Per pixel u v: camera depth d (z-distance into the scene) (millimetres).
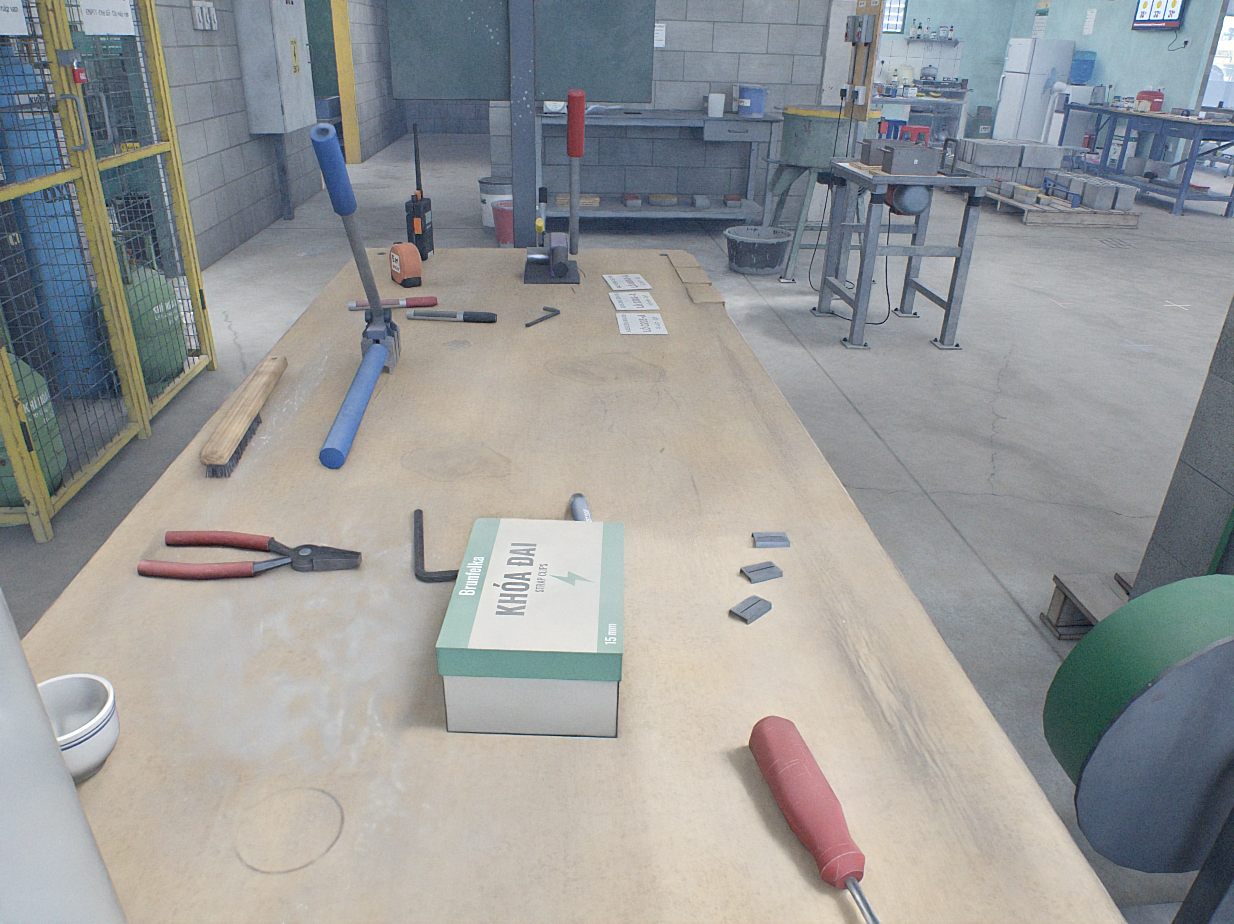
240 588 663
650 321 1310
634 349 1199
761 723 502
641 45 1720
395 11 1660
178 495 794
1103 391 3447
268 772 497
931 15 11932
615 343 1221
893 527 2422
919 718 551
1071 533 2411
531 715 523
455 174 8494
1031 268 5415
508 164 6248
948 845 461
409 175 8384
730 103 6161
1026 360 3771
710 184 6412
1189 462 1661
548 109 5547
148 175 4475
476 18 1677
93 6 2469
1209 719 1060
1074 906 427
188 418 2994
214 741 518
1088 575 1983
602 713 522
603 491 821
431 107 12048
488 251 1729
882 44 12056
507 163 6244
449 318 1292
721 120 5592
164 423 2951
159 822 462
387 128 10654
